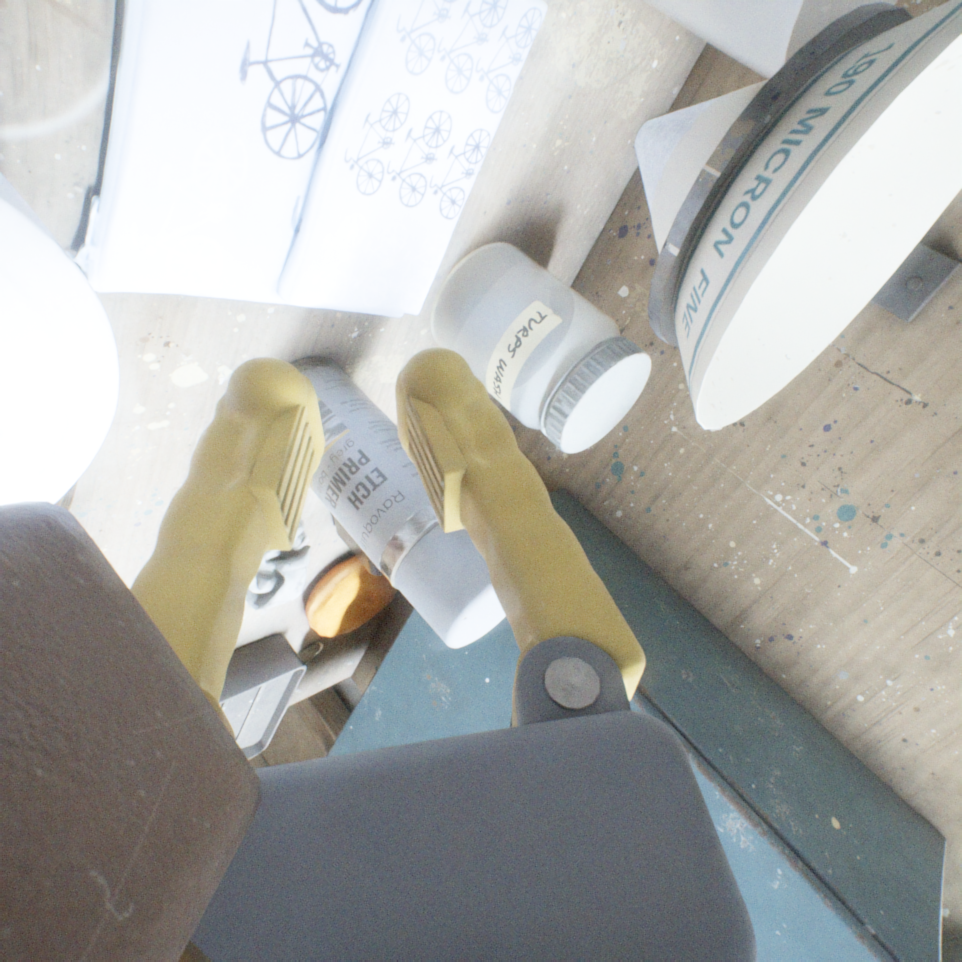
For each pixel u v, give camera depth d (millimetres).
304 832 81
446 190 382
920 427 429
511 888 78
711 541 526
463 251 452
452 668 528
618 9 402
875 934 369
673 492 540
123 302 318
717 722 442
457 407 160
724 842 402
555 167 458
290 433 151
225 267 327
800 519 483
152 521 428
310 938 74
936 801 457
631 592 517
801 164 175
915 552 441
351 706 903
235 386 154
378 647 810
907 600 448
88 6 242
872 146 255
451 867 79
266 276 347
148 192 279
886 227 275
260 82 285
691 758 408
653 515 554
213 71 267
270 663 609
